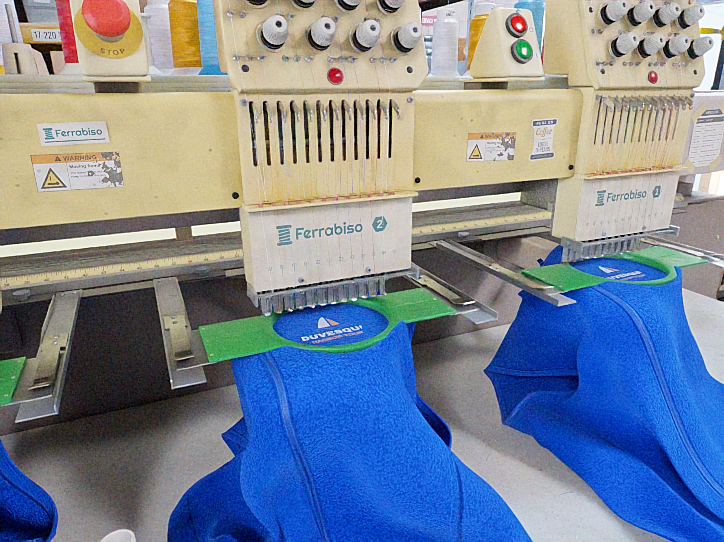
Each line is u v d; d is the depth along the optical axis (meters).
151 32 0.762
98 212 0.536
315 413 0.531
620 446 0.775
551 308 0.824
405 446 0.559
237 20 0.533
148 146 0.537
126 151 0.530
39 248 0.703
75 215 0.529
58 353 0.577
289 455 0.535
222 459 0.805
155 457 0.811
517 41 0.677
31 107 0.487
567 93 0.737
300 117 0.571
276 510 0.578
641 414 0.699
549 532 0.667
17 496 0.598
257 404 0.537
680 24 0.783
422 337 1.171
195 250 0.866
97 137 0.515
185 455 0.815
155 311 0.910
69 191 0.520
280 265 0.614
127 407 0.942
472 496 0.588
